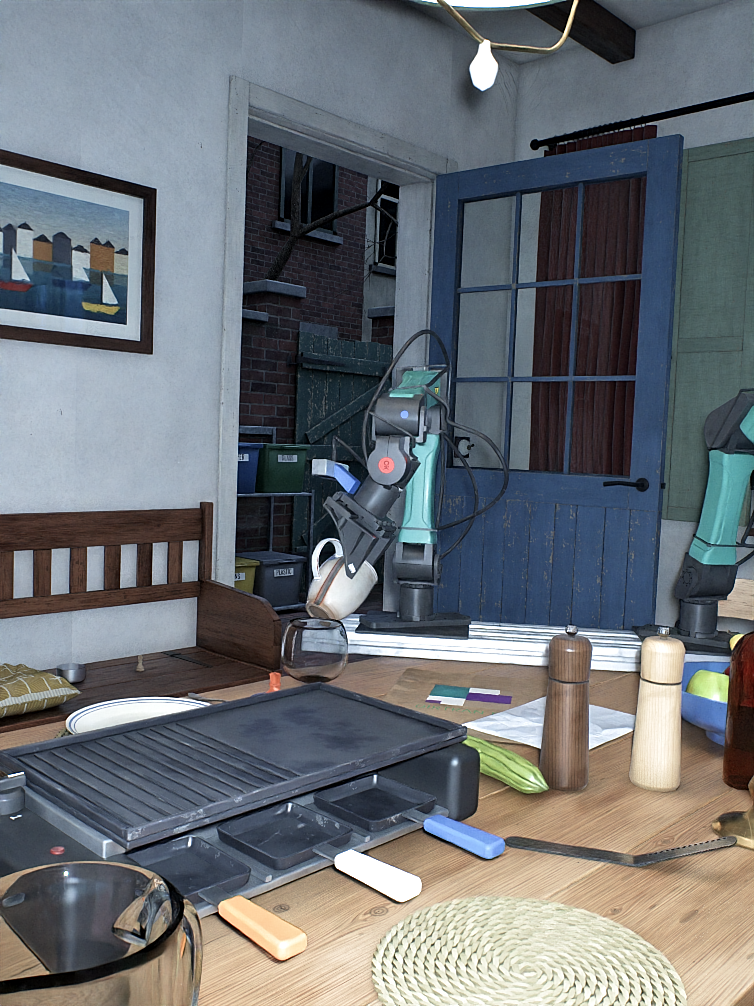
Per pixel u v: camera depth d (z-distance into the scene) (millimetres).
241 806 687
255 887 708
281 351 6323
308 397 6493
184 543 2884
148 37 2657
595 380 3228
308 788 734
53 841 654
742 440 1508
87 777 731
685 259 3345
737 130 3279
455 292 3560
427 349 3696
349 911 735
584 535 3250
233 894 694
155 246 2729
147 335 2706
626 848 872
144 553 2759
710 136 3348
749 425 1454
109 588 2684
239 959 661
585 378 3251
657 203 3051
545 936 700
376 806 868
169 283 2773
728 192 3236
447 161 3612
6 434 2450
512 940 691
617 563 3178
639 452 3117
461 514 3562
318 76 3127
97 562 2673
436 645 1610
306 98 3097
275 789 709
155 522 2773
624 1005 615
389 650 1619
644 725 1028
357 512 1407
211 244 2870
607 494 3192
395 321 3820
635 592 3142
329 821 809
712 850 874
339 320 12818
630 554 3148
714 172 3266
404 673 1497
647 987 637
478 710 1306
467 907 741
